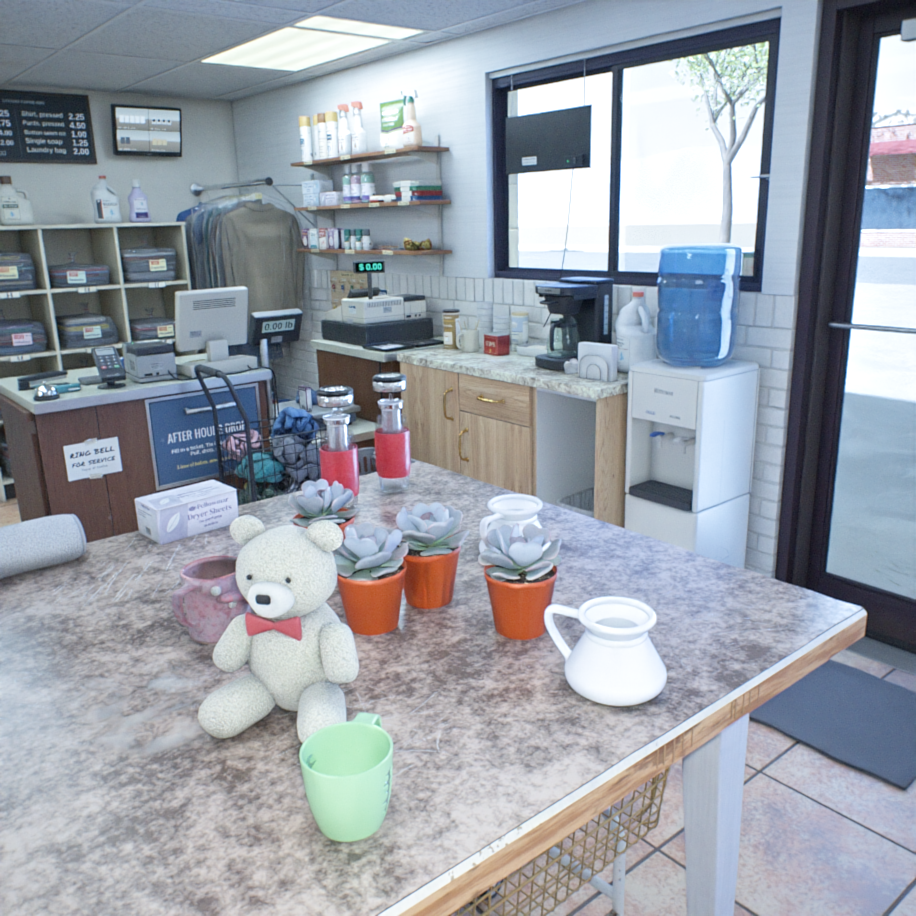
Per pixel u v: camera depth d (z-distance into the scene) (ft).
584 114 10.948
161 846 2.638
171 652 3.838
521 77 11.720
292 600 3.051
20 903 2.430
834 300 9.284
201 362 10.953
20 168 15.906
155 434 10.504
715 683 3.468
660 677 3.349
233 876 2.509
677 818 6.943
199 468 10.965
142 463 10.478
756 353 9.595
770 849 6.578
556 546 3.809
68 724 3.302
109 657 3.808
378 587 3.839
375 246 15.016
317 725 3.001
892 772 7.395
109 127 16.752
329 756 2.796
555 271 12.132
